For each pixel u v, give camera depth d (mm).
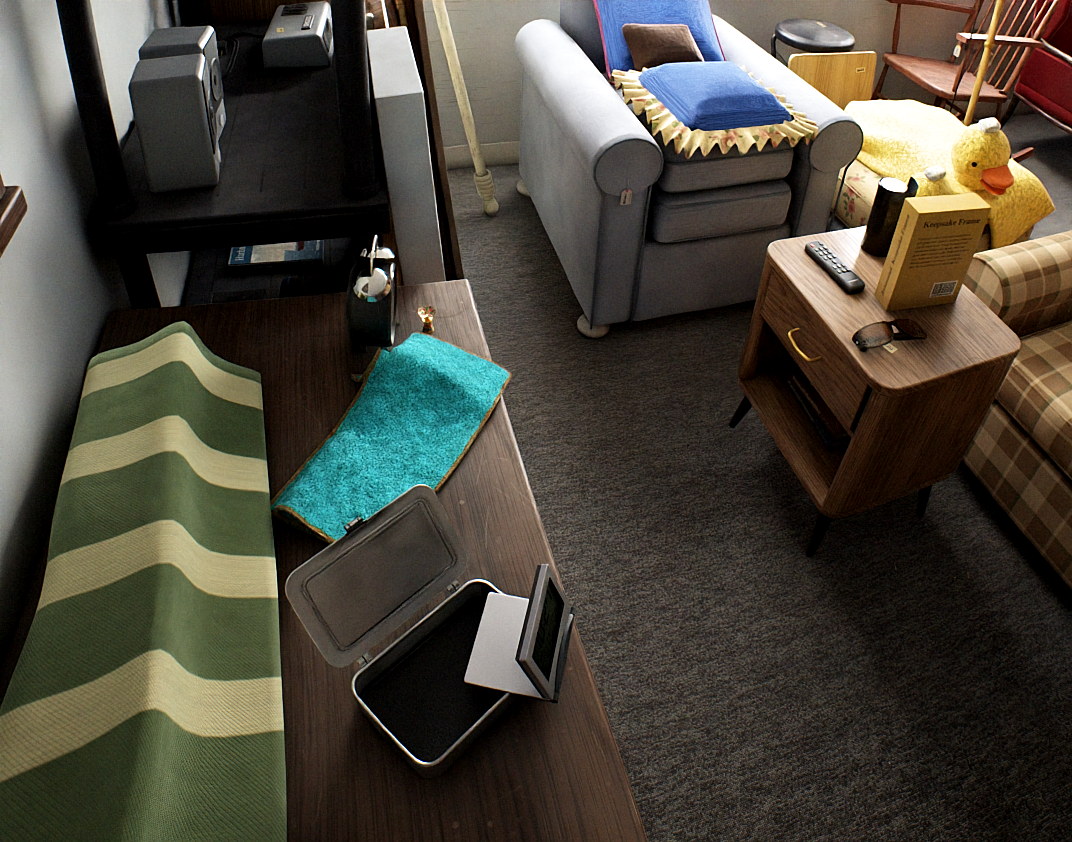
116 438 618
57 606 478
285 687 505
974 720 1167
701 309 2178
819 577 1464
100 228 851
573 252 2181
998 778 1086
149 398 655
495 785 456
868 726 1164
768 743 1142
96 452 603
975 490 1662
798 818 1034
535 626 492
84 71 777
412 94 938
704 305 2169
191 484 596
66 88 841
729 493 1678
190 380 690
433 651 547
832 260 1549
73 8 744
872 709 1192
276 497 669
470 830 429
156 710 403
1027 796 1065
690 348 2136
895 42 3213
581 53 2326
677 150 1854
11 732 407
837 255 1599
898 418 1298
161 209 893
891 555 1507
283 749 448
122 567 501
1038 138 3551
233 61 1316
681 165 1932
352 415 766
